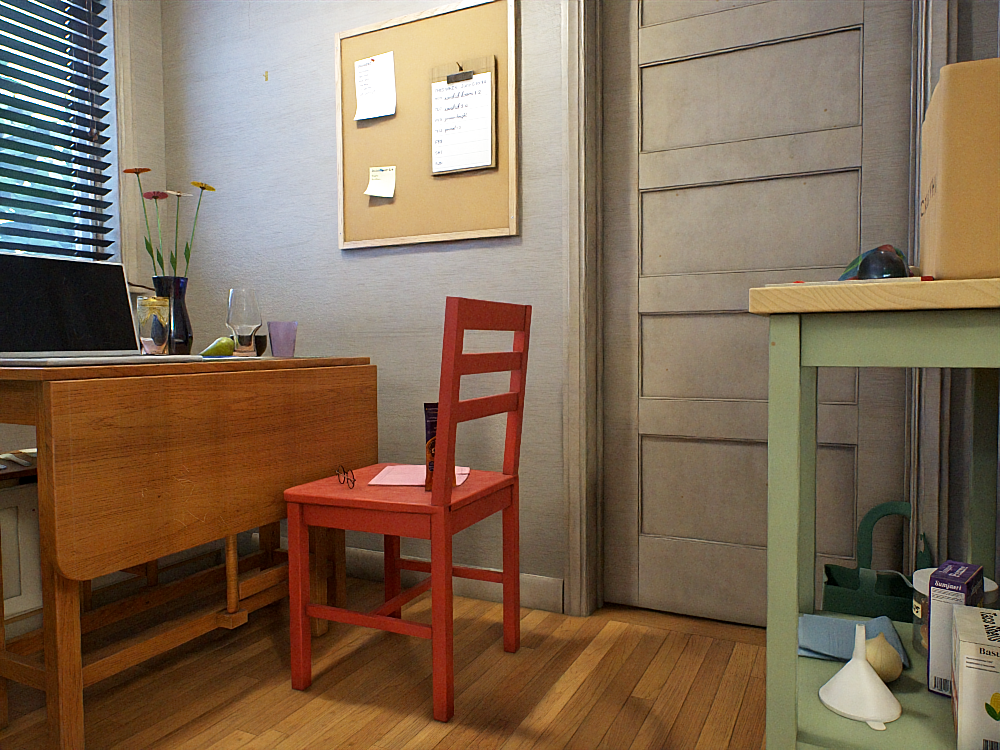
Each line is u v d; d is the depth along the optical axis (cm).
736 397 193.6
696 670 169.2
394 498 151.8
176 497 143.1
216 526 152.2
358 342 234.7
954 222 89.0
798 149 183.1
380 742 139.8
